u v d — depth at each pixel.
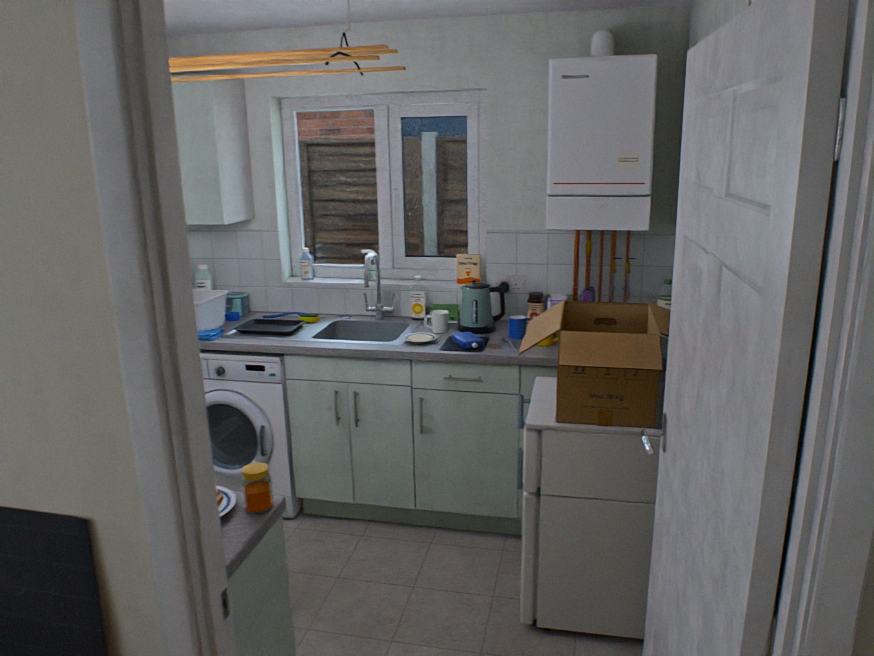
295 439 3.213
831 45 0.794
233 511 1.671
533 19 3.053
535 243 3.307
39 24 0.892
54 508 1.107
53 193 0.954
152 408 0.997
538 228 3.292
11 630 1.184
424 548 3.092
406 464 3.120
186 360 1.027
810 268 0.863
